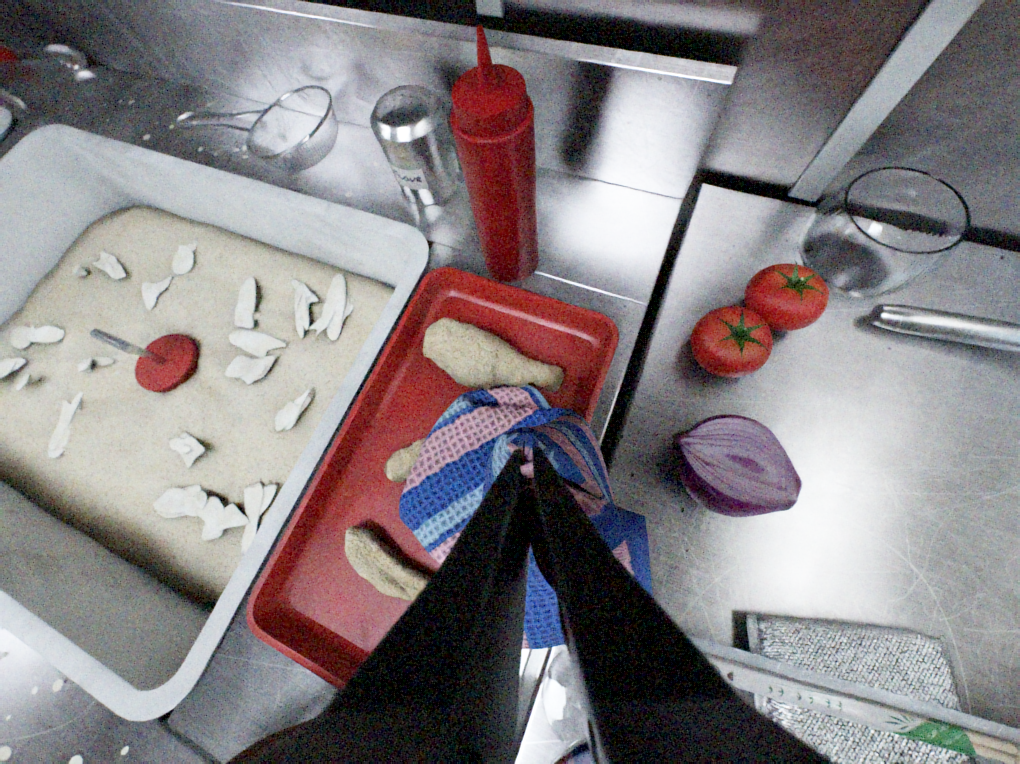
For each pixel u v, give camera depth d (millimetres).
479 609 58
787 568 288
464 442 306
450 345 329
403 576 297
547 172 444
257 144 468
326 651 290
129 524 465
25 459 503
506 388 344
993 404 313
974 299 344
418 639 55
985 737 228
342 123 508
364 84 441
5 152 560
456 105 242
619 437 334
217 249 591
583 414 322
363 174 472
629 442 331
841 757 235
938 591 275
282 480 463
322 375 503
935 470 301
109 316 576
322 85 467
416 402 361
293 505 337
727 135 376
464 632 55
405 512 301
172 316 560
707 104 320
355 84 446
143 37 515
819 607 278
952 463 301
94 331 461
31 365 553
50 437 518
